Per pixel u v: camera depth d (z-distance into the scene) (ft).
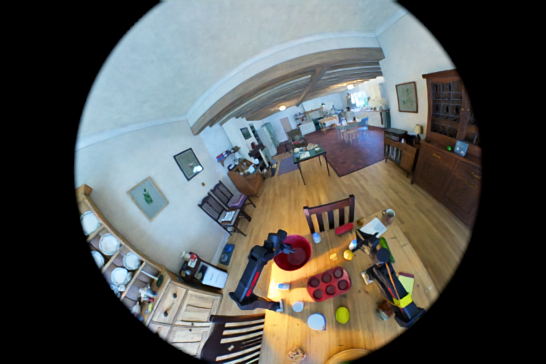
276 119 26.538
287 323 0.578
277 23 1.492
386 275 0.416
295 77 5.492
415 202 2.154
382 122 10.013
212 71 3.016
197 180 5.622
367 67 4.560
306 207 2.423
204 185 6.064
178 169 4.380
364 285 0.727
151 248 1.503
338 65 4.436
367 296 0.524
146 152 2.482
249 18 1.038
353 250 1.009
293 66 3.603
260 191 10.469
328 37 2.290
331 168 8.618
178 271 1.993
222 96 4.614
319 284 1.125
